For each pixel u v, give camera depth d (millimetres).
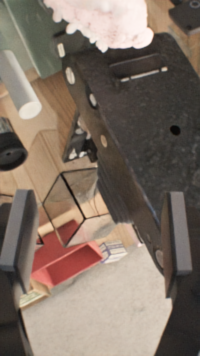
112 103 330
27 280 149
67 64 353
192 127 338
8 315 120
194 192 315
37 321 975
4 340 109
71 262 795
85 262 789
